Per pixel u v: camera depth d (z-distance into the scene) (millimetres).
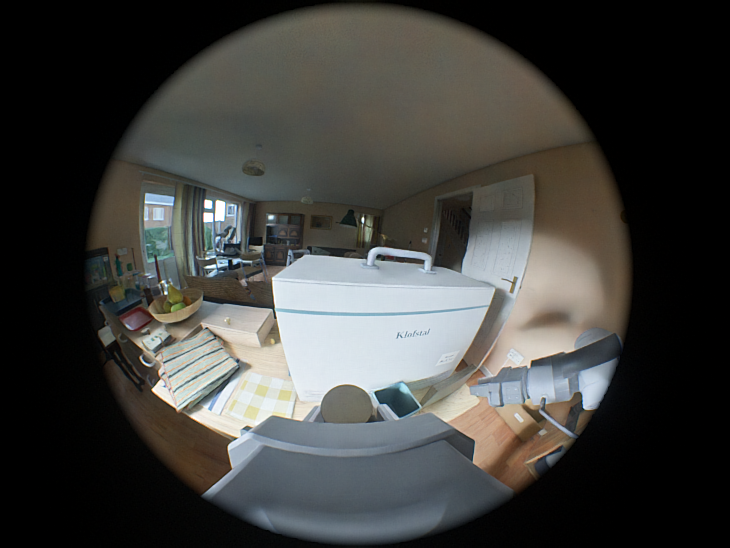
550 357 78
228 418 138
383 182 2287
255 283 687
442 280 250
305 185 2698
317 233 4615
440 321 232
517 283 718
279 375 311
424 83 333
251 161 1012
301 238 4350
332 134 1032
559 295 396
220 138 680
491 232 1001
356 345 214
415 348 242
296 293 173
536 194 511
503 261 872
